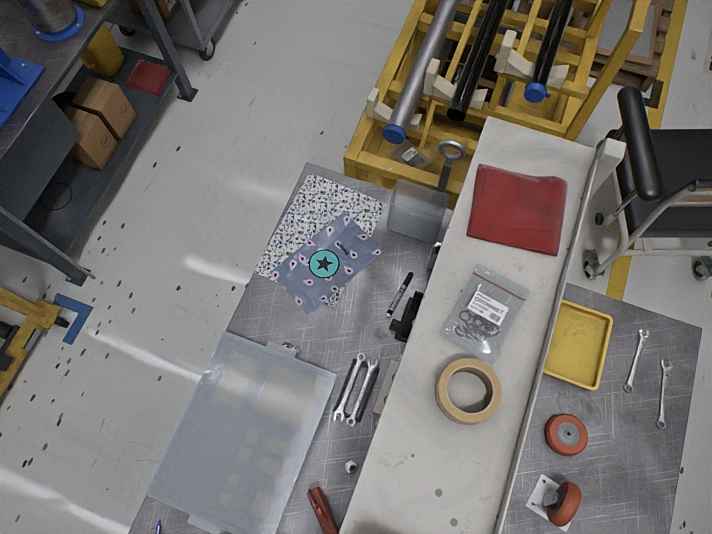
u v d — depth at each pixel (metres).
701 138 2.225
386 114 2.047
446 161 1.724
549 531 1.290
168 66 2.653
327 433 1.378
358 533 0.880
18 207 2.068
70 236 2.358
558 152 1.134
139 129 2.554
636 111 1.954
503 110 1.807
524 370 0.971
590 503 1.310
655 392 1.402
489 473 0.910
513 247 1.058
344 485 1.333
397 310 1.492
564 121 2.057
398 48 2.195
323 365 1.440
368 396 1.404
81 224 2.378
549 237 1.045
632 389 1.397
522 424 0.937
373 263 1.543
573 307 1.468
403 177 1.988
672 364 1.422
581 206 1.076
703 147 2.209
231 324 1.485
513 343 0.989
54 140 2.128
